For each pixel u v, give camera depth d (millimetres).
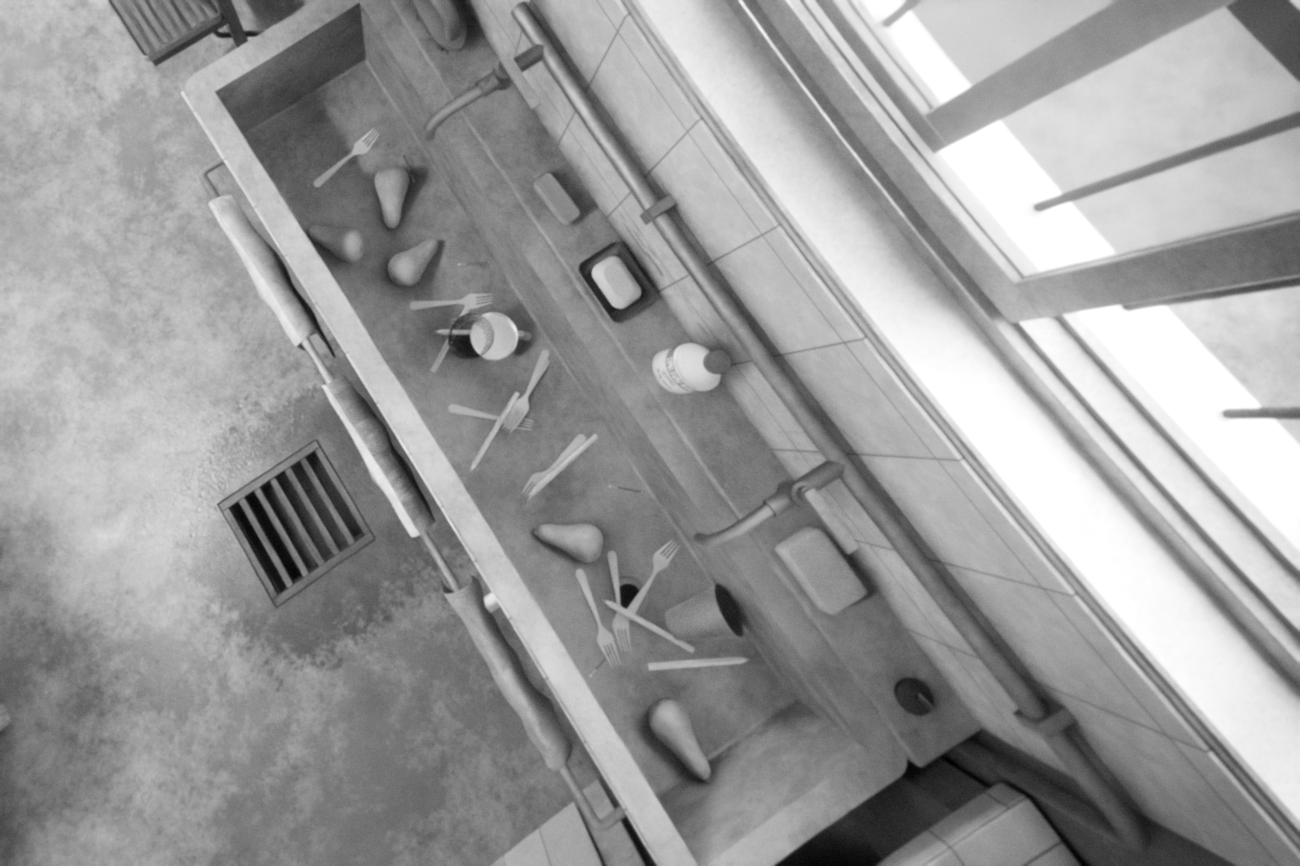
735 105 948
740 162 947
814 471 1084
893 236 927
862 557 1270
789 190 934
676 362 1226
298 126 1634
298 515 2118
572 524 1527
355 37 1548
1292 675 864
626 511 1531
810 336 1017
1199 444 897
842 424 1077
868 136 894
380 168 1622
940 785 1431
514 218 1393
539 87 1327
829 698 1299
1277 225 632
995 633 1070
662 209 1119
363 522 2105
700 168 1016
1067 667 982
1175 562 882
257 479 2119
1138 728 942
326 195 1615
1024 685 1046
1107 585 878
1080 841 1247
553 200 1349
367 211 1610
